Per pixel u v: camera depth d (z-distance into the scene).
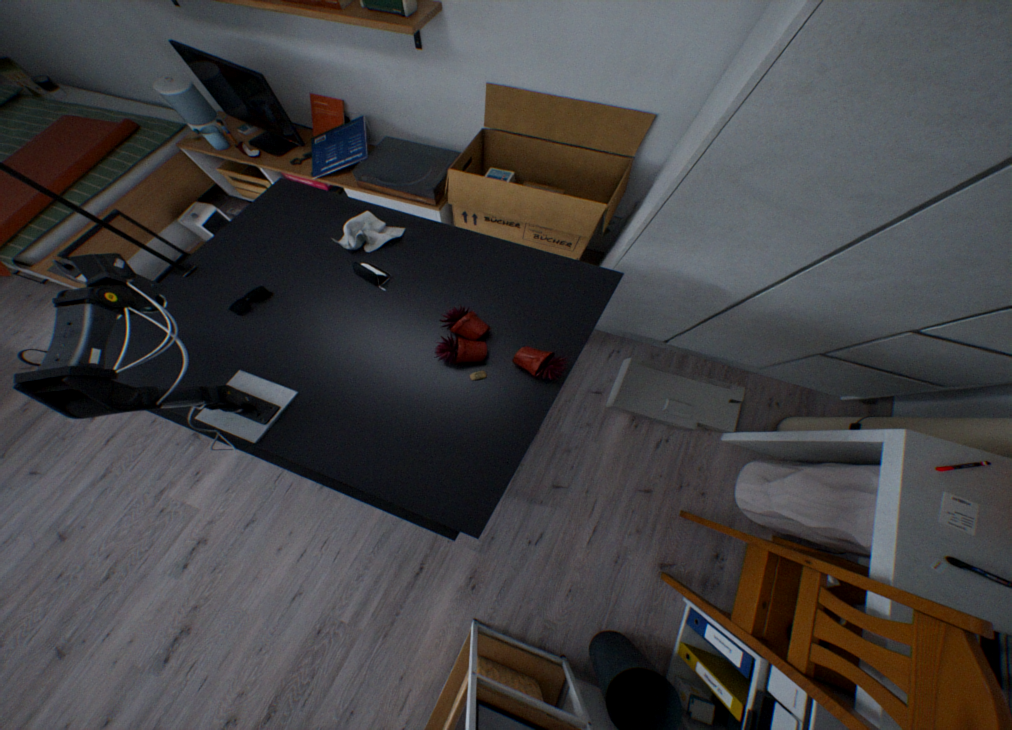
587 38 1.023
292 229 1.213
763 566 1.037
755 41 0.734
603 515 1.492
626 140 1.267
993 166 0.613
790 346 1.360
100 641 1.347
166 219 1.908
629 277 1.262
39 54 1.890
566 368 0.945
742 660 1.042
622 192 1.400
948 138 0.581
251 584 1.413
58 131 1.740
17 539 1.491
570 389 1.714
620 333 1.790
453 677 1.245
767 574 1.026
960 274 0.818
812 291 1.030
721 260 1.028
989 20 0.451
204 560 1.449
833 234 0.825
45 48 1.828
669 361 1.764
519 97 1.248
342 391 0.978
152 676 1.302
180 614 1.377
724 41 0.931
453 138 1.534
